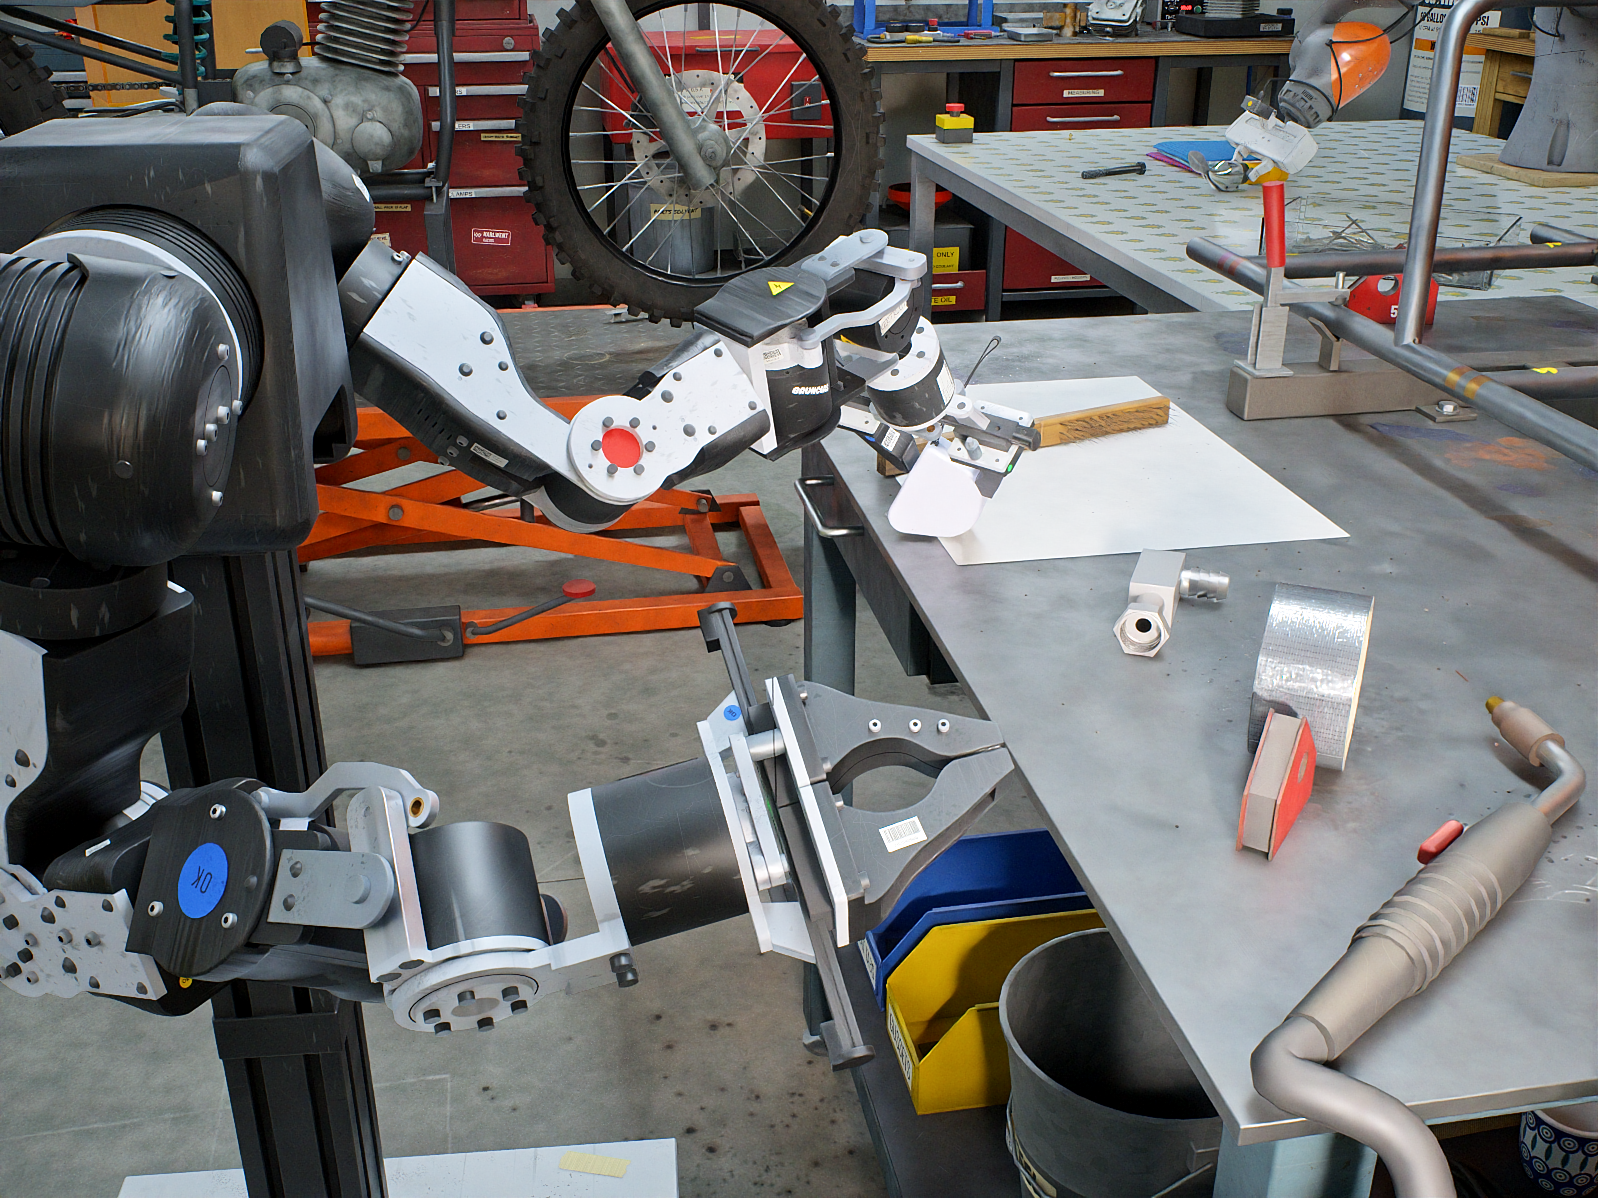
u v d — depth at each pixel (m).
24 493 0.511
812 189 5.418
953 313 5.403
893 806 2.511
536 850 2.398
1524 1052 0.644
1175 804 0.818
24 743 0.579
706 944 2.184
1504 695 0.927
